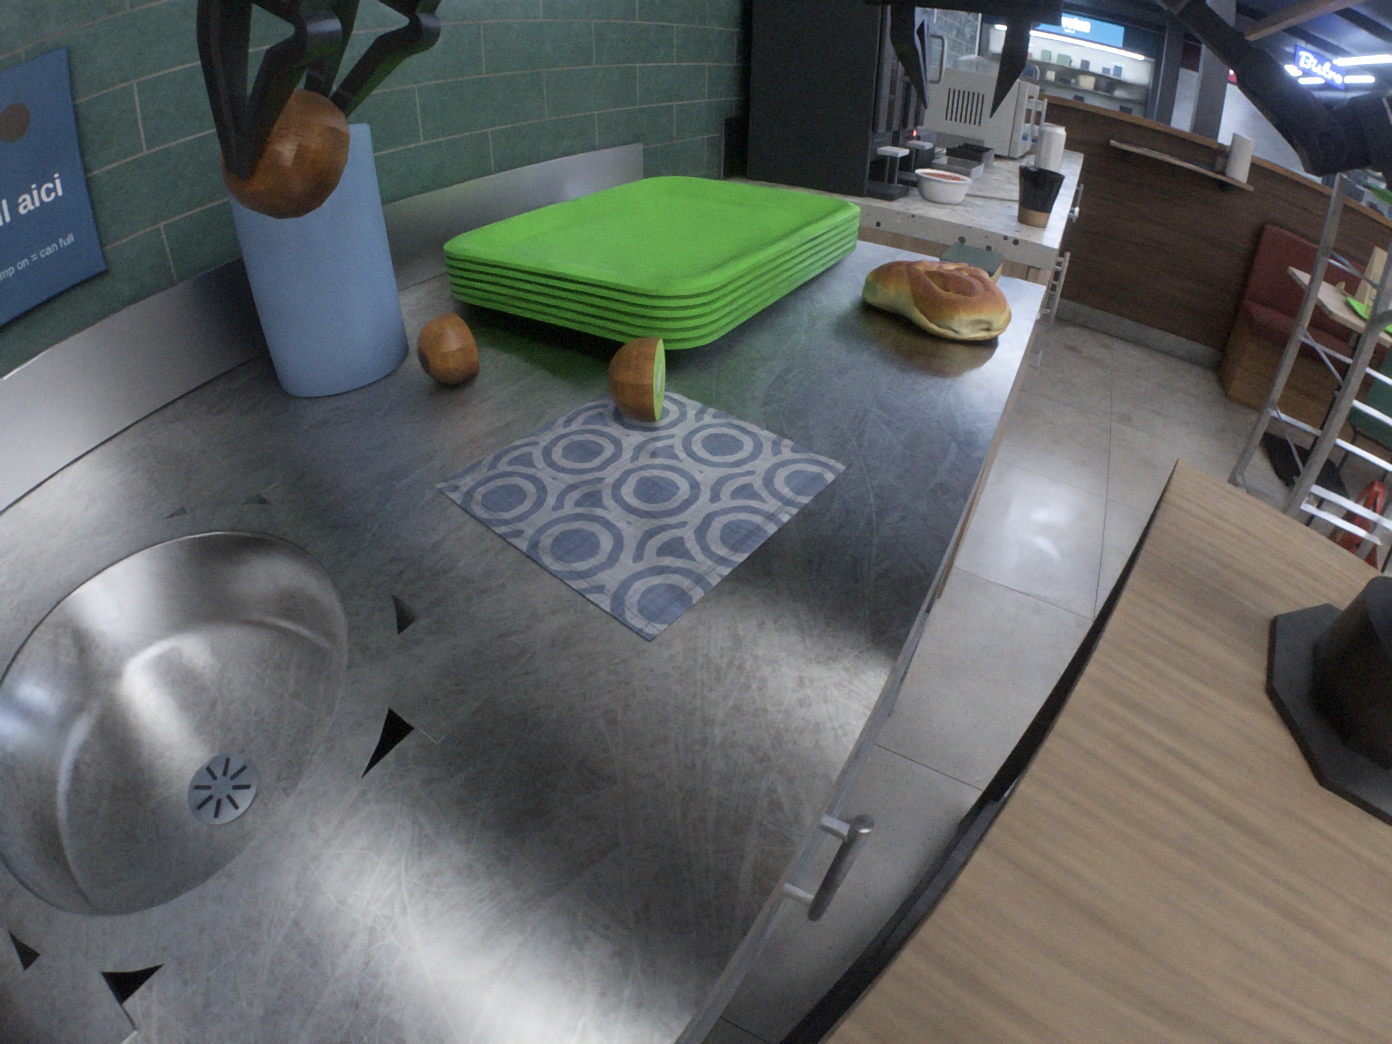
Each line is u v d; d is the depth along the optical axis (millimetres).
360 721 246
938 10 1956
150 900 225
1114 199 2652
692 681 273
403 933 179
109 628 312
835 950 891
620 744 247
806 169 1099
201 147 419
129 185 376
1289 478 1950
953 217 996
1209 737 320
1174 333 2800
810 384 488
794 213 744
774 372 502
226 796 297
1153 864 262
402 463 400
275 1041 138
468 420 442
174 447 419
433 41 221
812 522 358
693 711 260
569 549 337
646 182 813
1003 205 1135
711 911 194
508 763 238
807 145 1073
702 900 197
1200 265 2551
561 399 465
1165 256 2641
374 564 322
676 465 397
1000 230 950
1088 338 2930
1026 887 265
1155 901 245
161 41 338
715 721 256
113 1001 125
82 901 188
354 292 445
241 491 371
